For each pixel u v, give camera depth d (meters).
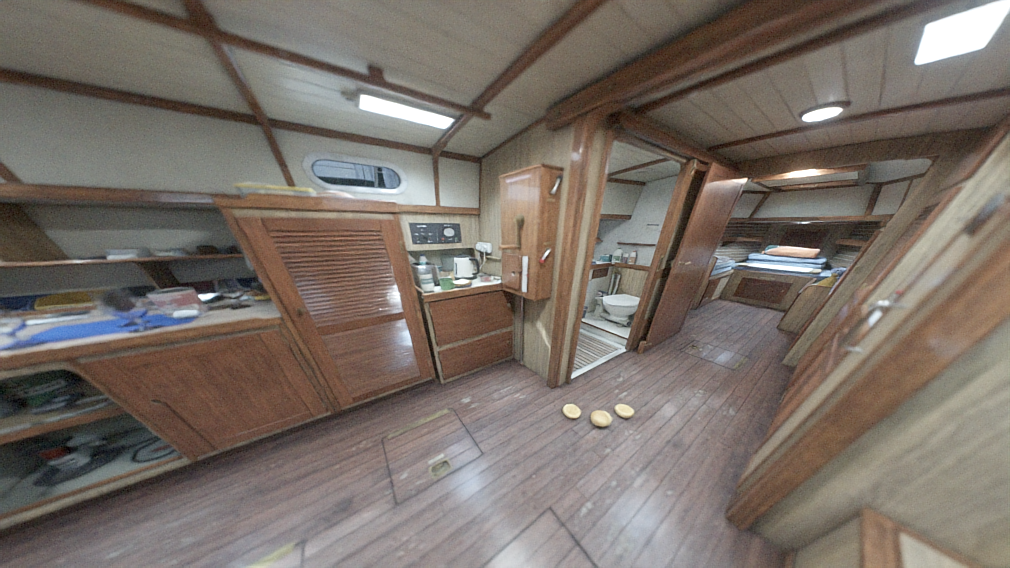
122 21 0.544
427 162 1.352
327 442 1.165
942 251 0.564
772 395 1.510
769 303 3.171
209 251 1.213
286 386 1.057
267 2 0.508
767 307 3.192
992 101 0.877
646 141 1.085
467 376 1.685
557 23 0.557
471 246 1.785
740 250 3.745
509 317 1.684
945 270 0.495
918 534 0.541
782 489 0.702
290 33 0.588
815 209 2.579
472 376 1.685
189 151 0.905
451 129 1.081
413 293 1.220
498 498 0.929
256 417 1.040
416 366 1.411
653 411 1.373
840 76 0.759
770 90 0.839
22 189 0.764
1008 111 0.941
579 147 0.899
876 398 0.516
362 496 0.933
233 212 0.769
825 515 0.667
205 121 0.886
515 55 0.670
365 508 0.893
